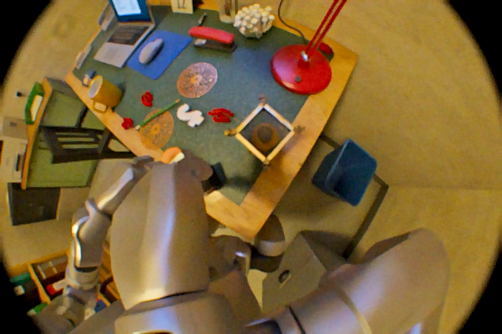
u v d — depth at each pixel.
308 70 0.325
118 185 0.174
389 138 0.559
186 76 0.372
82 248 0.138
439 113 0.264
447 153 0.326
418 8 0.107
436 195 0.490
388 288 0.052
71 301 0.102
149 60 0.370
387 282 0.054
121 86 0.395
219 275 0.102
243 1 0.359
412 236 0.069
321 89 0.328
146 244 0.056
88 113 0.859
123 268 0.055
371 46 0.284
